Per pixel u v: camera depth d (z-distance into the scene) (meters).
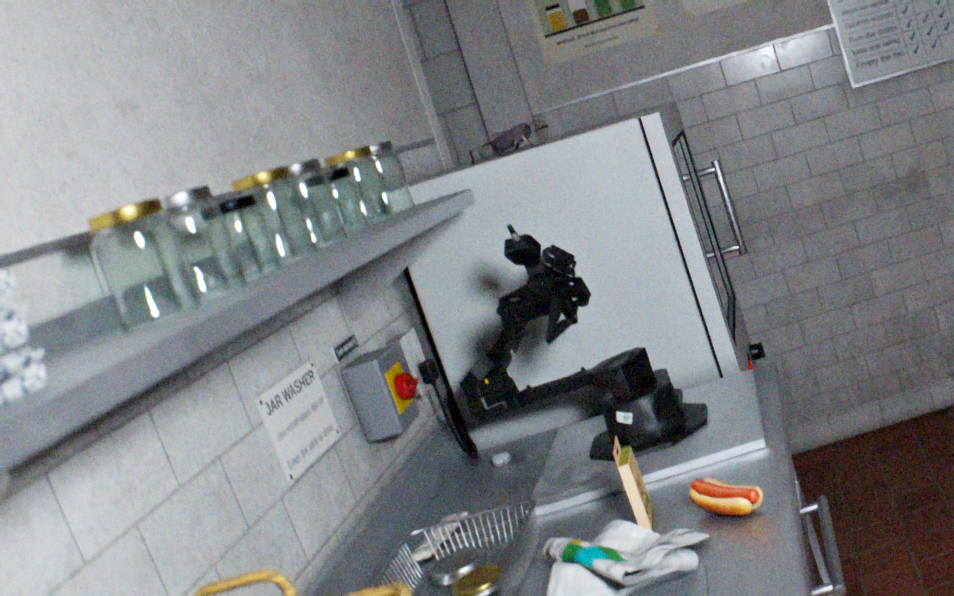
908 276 3.885
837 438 3.935
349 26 2.103
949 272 3.899
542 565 1.382
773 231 3.812
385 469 1.663
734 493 1.370
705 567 1.193
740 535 1.316
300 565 1.306
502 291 1.982
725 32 3.709
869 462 3.663
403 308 1.961
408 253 1.703
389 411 1.624
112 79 1.198
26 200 0.979
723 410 1.777
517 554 1.330
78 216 1.062
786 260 3.830
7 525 0.817
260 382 1.355
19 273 0.935
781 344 3.868
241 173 1.476
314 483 1.416
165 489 1.073
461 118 3.650
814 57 3.749
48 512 0.877
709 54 3.713
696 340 2.032
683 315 2.023
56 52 1.092
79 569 0.893
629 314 2.012
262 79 1.631
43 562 0.847
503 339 1.787
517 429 2.018
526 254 1.611
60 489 0.904
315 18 1.928
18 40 1.025
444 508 1.708
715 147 3.753
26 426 0.594
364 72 2.121
